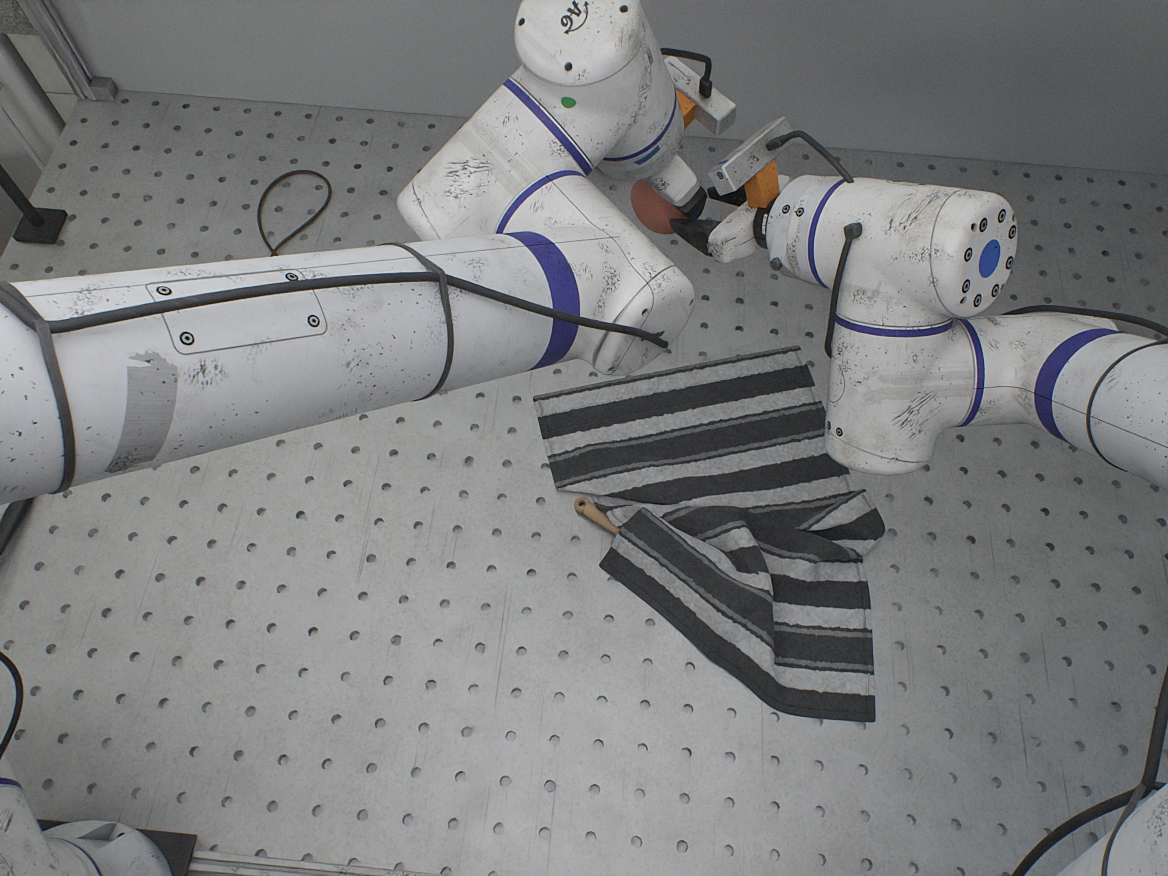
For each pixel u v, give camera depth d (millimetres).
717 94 852
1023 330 777
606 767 1027
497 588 1119
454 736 1038
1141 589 1137
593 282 624
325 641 1084
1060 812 1016
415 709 1051
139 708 1045
